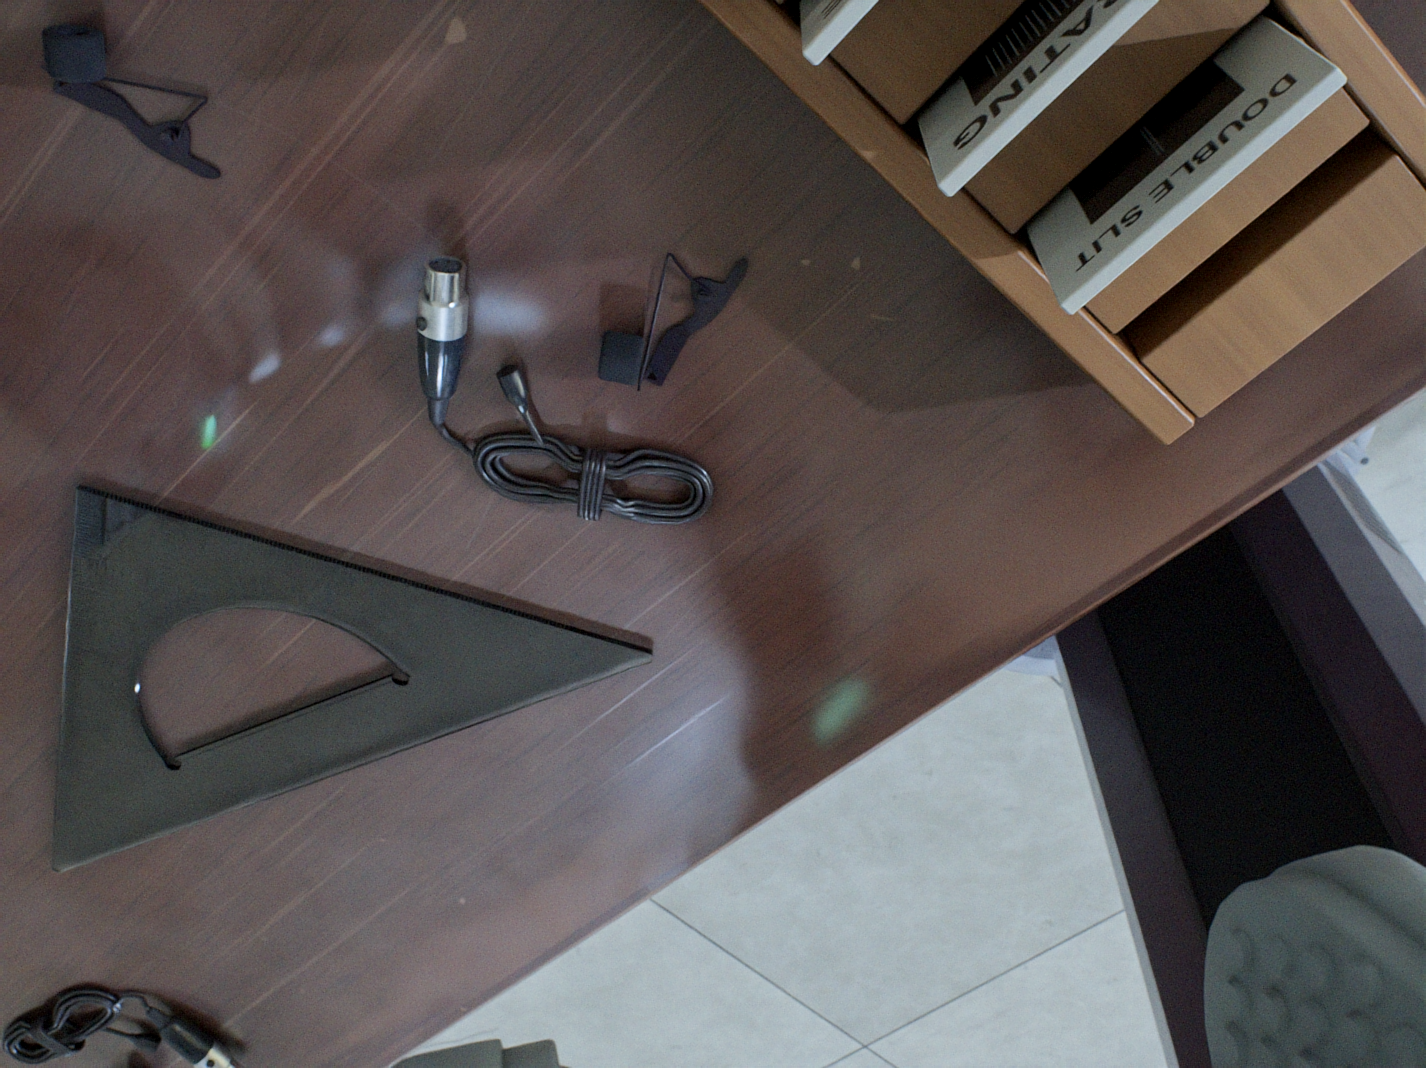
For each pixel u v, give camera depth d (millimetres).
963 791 1529
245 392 281
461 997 398
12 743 344
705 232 256
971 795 1532
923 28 206
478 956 387
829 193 251
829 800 1546
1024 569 299
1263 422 275
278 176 253
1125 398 240
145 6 236
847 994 1752
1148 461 282
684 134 246
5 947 394
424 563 305
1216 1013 97
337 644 320
